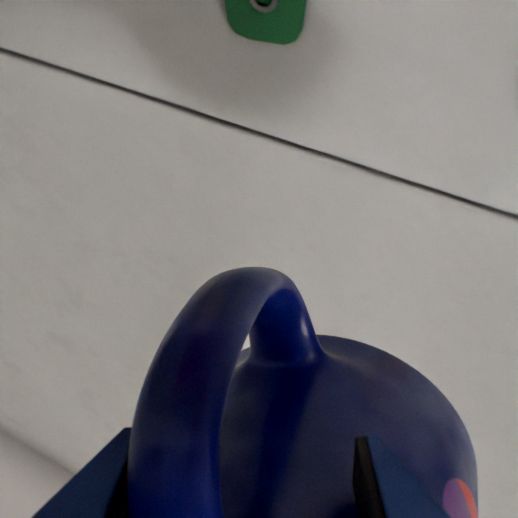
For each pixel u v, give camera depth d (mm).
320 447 138
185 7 294
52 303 526
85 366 580
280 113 313
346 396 154
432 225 322
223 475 133
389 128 295
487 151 283
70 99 362
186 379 108
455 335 368
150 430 105
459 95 271
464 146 286
